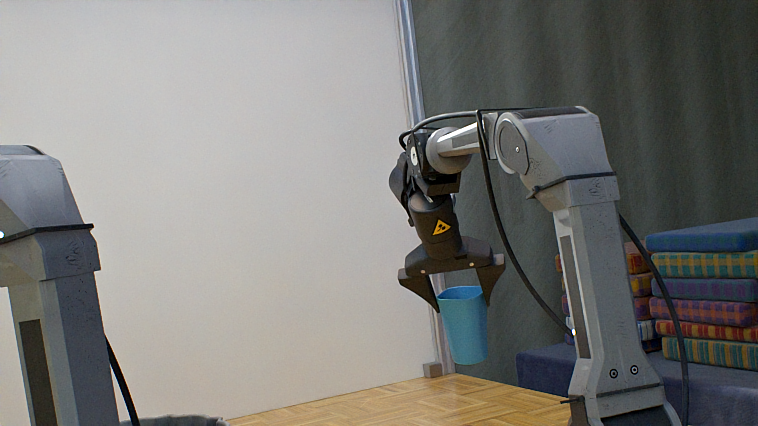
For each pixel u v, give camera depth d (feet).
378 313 6.059
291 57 5.871
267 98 5.786
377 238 6.081
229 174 5.654
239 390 5.619
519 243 8.891
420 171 3.652
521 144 2.761
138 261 5.386
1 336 5.041
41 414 1.947
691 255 6.672
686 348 6.808
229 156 5.660
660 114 9.711
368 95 6.101
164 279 5.449
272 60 5.813
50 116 5.207
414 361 6.161
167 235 5.468
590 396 2.585
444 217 3.789
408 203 3.837
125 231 5.361
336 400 5.765
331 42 6.000
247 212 5.694
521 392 5.370
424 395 5.603
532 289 3.092
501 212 8.835
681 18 9.951
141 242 5.399
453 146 3.401
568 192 2.641
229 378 5.595
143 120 5.437
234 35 5.710
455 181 3.754
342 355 5.932
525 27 8.968
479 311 4.144
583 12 9.308
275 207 5.776
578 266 2.638
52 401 1.932
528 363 7.933
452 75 8.586
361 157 6.057
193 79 5.582
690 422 6.265
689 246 6.674
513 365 8.813
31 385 1.955
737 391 5.891
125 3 5.422
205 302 5.551
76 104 5.273
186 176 5.535
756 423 5.751
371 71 6.119
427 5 8.565
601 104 9.365
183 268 5.502
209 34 5.639
